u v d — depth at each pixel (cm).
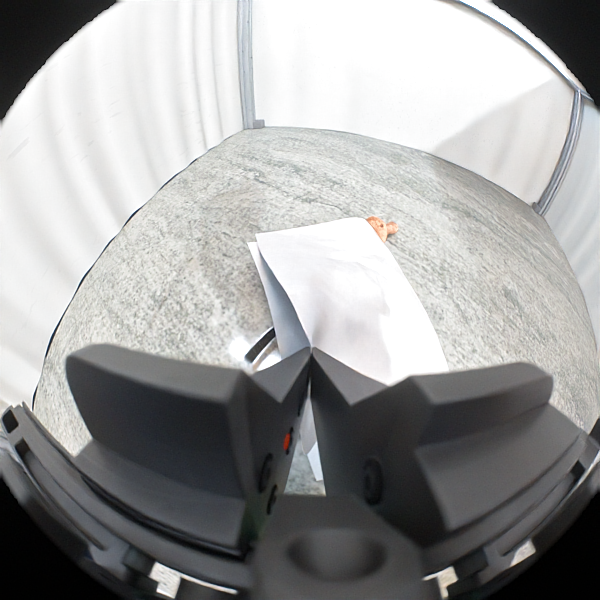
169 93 24.7
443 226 30.0
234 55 32.3
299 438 15.3
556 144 21.2
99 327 19.4
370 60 32.3
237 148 45.1
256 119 55.7
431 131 45.1
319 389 6.8
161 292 22.3
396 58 29.1
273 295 16.9
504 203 40.0
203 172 38.1
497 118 30.4
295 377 5.5
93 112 12.7
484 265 26.0
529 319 21.1
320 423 6.4
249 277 23.5
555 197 34.2
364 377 5.7
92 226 23.1
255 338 19.9
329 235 21.0
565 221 31.0
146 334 19.5
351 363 12.1
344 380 5.4
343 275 13.1
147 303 21.5
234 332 20.1
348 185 34.5
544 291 24.1
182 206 31.4
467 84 26.7
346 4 16.0
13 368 8.4
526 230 34.4
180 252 25.6
